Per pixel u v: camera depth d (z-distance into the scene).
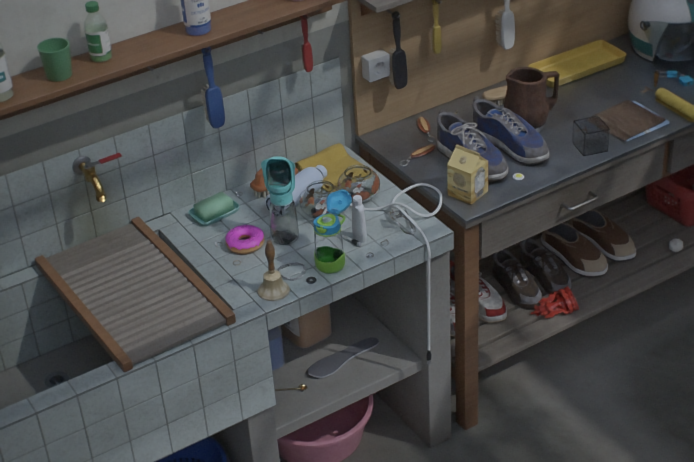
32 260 3.557
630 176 3.906
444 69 4.020
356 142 3.989
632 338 4.392
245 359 3.392
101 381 3.176
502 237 3.726
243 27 3.407
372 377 3.810
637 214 4.580
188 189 3.726
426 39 3.922
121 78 3.419
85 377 3.191
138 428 3.306
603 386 4.215
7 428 3.079
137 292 3.408
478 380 4.269
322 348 3.924
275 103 3.746
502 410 4.153
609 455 3.974
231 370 3.384
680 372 4.248
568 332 4.434
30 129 3.372
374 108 3.943
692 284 4.602
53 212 3.520
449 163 3.627
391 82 3.880
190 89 3.578
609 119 3.947
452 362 4.020
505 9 3.966
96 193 3.431
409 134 3.957
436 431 4.010
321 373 3.818
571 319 4.151
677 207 4.482
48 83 3.226
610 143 3.858
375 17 3.777
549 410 4.142
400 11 3.816
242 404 3.466
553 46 4.228
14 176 3.402
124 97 3.478
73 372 3.598
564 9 4.174
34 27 3.241
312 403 3.737
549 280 4.237
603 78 4.160
